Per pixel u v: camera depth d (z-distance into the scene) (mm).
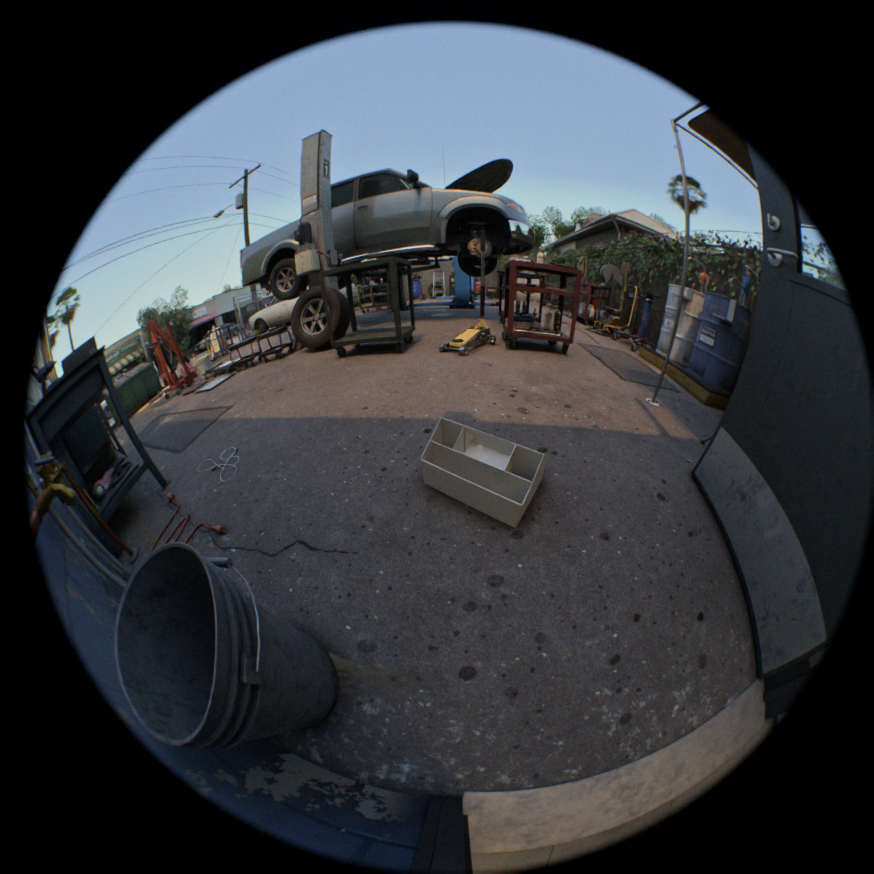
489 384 1402
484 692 316
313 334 2283
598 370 1703
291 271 2764
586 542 582
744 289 674
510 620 442
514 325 1973
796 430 180
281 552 560
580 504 689
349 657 366
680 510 610
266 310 5895
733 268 808
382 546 603
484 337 2109
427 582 525
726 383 1219
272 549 563
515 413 1130
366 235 2366
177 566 184
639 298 2840
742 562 338
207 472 820
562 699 278
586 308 3678
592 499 701
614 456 863
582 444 931
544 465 699
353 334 2142
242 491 739
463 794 116
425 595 498
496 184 2452
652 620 365
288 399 1391
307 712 184
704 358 1331
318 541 603
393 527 652
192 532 540
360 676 335
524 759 178
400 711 280
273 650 191
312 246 1818
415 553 588
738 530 400
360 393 1364
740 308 782
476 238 2500
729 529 447
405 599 489
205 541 534
